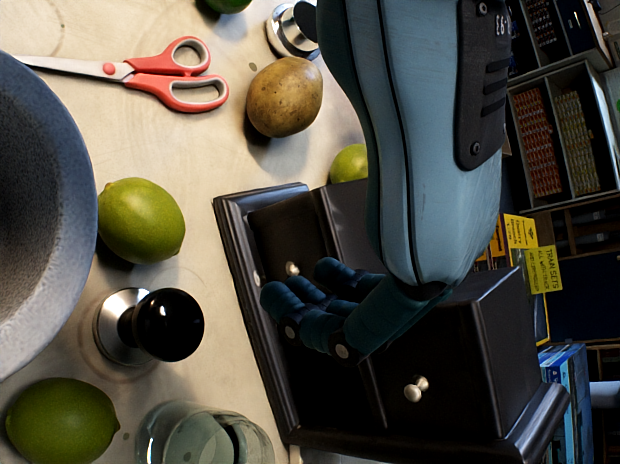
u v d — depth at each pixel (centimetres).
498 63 9.9
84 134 33.1
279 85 40.3
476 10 8.7
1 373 14.9
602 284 255.3
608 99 280.3
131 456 31.2
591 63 267.6
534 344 33.2
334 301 17.1
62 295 17.0
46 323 16.4
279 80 40.4
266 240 39.5
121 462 30.6
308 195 34.8
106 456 29.9
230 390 38.3
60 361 29.2
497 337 28.3
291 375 40.6
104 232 29.7
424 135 9.7
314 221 35.2
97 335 30.4
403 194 10.3
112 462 30.1
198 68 40.4
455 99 9.5
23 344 15.6
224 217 39.7
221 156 42.0
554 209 278.7
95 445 24.5
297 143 49.1
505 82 10.9
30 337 15.9
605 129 252.9
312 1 55.5
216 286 39.3
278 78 40.5
